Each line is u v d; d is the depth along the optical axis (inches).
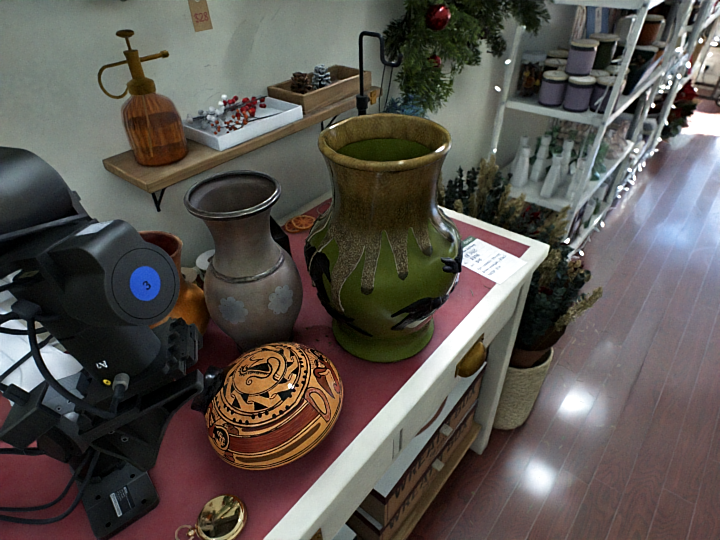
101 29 25.47
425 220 22.75
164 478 22.19
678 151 118.40
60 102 25.28
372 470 26.43
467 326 29.81
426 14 40.68
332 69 38.70
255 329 24.97
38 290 12.58
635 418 57.14
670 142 122.98
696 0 96.40
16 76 23.35
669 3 100.69
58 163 26.35
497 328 36.92
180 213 33.89
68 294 11.94
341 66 38.64
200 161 27.53
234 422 20.35
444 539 46.66
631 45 51.53
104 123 27.45
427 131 23.47
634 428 56.05
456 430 44.63
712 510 48.27
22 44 23.04
